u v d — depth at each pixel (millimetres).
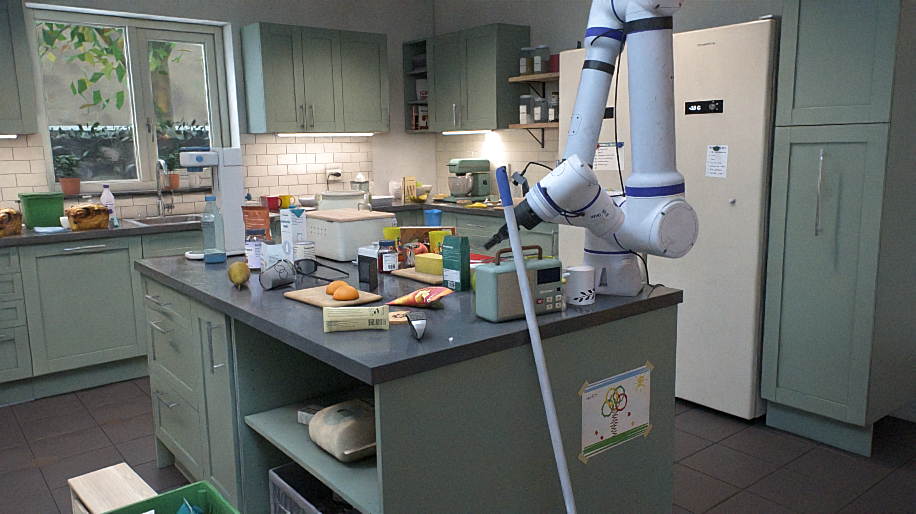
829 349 3013
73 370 3977
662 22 1779
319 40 4899
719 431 3274
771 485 2766
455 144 5820
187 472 2905
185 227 4184
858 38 2788
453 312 1878
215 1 4746
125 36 4606
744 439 3185
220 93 4998
